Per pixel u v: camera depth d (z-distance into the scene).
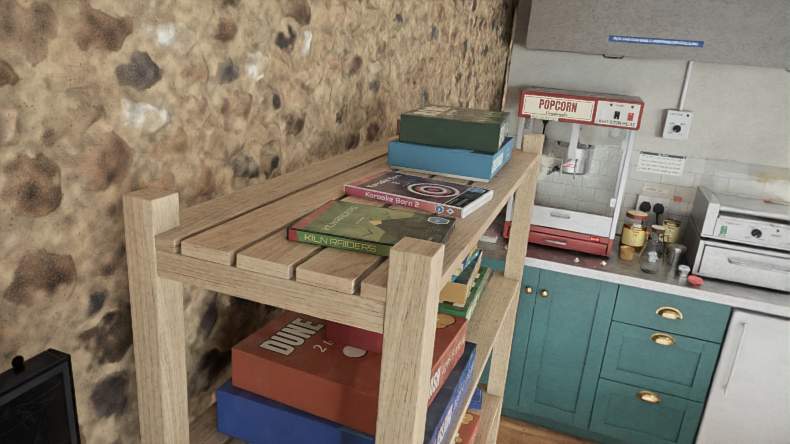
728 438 2.482
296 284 0.567
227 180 0.866
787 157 2.643
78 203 0.619
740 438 2.464
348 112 1.242
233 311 0.948
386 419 0.569
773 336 2.308
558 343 2.642
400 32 1.449
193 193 0.795
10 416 0.422
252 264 0.579
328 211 0.700
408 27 1.474
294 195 0.811
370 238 0.615
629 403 2.597
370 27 1.248
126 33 0.637
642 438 2.611
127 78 0.647
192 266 0.610
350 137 1.264
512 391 2.786
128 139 0.669
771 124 2.631
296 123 1.019
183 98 0.746
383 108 1.421
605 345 2.558
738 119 2.673
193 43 0.740
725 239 2.403
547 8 2.420
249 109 0.877
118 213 0.676
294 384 0.733
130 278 0.645
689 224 2.733
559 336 2.632
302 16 0.972
